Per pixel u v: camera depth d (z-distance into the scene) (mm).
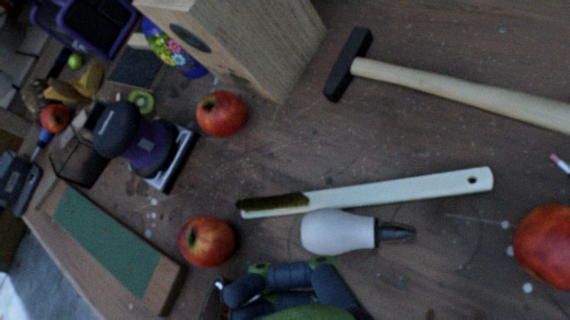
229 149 535
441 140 384
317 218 371
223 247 431
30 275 2353
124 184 635
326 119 469
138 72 717
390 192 381
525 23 376
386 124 424
